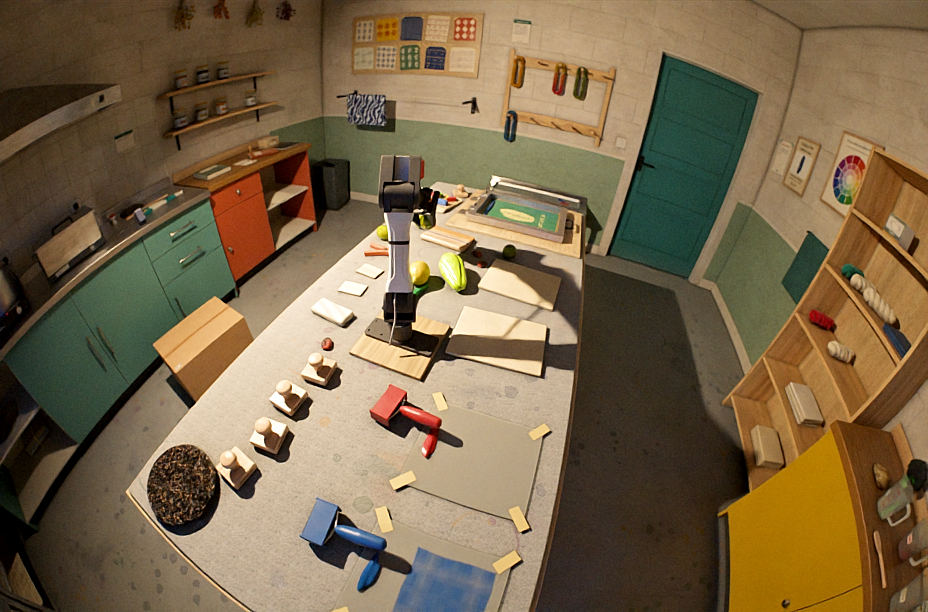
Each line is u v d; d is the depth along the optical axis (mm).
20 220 655
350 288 1043
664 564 1077
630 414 1773
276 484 546
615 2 1816
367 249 1249
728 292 2615
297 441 631
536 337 942
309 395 728
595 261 3121
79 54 640
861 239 904
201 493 464
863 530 342
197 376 1381
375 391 764
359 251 1234
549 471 641
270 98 2417
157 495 425
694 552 1098
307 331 888
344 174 3397
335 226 3200
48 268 779
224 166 1939
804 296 1234
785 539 698
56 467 739
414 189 713
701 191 2563
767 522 851
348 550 475
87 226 988
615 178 2734
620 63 2127
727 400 1799
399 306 809
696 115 2197
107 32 745
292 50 2378
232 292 2211
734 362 2161
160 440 1252
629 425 1713
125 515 861
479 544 514
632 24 1886
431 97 2802
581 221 1660
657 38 1881
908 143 503
